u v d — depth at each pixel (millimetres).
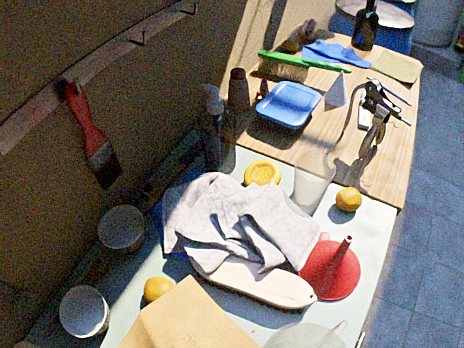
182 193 553
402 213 1493
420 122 1961
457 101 2162
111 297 475
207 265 454
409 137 714
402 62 950
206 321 360
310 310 463
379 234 546
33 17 277
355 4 1325
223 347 321
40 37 301
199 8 574
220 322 351
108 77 444
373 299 1216
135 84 510
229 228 487
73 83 360
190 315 380
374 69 914
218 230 499
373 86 559
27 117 329
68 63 361
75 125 420
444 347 1028
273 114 687
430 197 1551
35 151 365
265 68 875
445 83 2333
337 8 1320
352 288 472
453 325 1088
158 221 567
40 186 393
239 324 452
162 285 450
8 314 378
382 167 651
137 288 488
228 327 340
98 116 459
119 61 451
